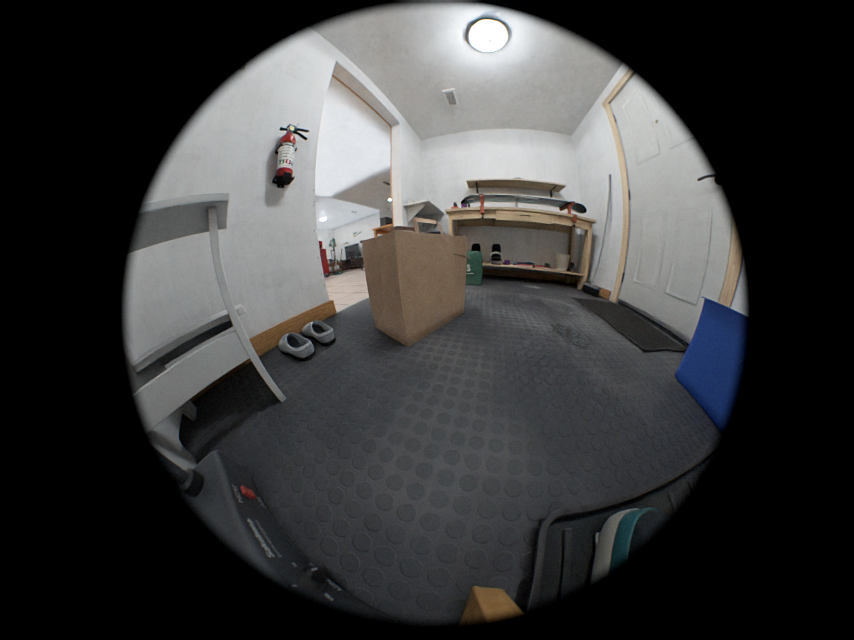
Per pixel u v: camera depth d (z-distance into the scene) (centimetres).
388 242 40.6
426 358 43.3
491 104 64.4
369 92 40.6
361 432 21.6
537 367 35.2
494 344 47.8
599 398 20.4
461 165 143.7
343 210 381.7
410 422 24.5
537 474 12.4
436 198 174.2
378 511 9.3
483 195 122.0
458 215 137.5
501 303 85.8
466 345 48.5
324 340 48.1
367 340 53.4
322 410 24.5
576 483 8.4
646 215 31.6
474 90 49.3
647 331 34.8
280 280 47.6
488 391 30.6
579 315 63.5
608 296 88.5
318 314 69.5
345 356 43.9
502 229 165.5
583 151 66.5
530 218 113.3
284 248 46.4
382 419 24.8
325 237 557.3
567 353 38.0
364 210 430.5
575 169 92.7
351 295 124.0
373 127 88.8
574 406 21.4
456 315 69.7
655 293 37.4
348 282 207.5
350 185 220.3
